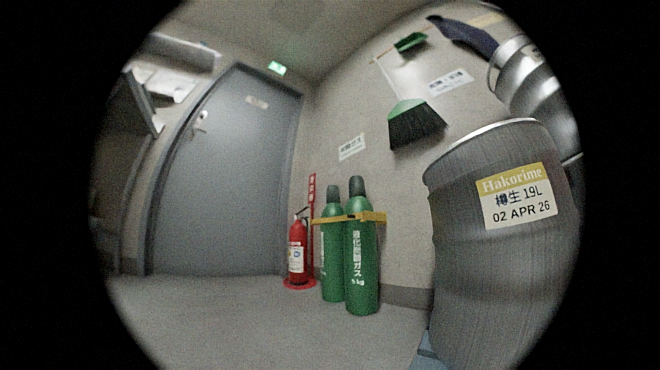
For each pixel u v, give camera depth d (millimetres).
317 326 314
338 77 1143
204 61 449
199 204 568
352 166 745
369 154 669
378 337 245
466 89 308
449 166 162
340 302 486
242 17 451
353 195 541
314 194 925
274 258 854
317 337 259
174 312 151
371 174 639
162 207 383
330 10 581
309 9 552
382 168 597
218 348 126
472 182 127
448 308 129
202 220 565
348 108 883
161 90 281
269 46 893
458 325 96
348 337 260
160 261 308
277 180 1021
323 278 529
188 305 220
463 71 299
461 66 301
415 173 476
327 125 1053
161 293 184
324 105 1198
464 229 136
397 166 541
